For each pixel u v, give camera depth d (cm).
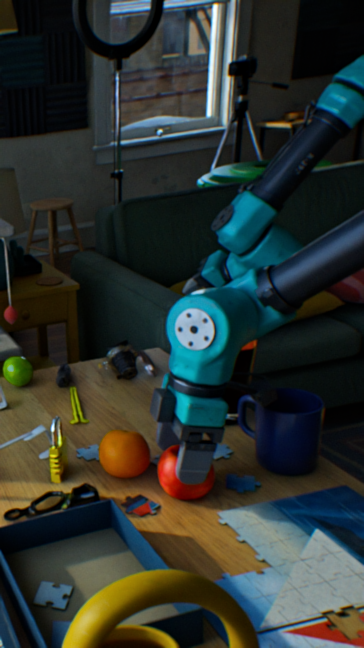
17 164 501.3
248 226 120.2
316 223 277.8
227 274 130.2
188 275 268.4
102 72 494.1
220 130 529.2
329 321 234.5
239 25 509.3
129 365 128.7
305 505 90.5
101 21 482.7
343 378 236.6
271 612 74.4
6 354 160.7
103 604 49.9
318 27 525.5
